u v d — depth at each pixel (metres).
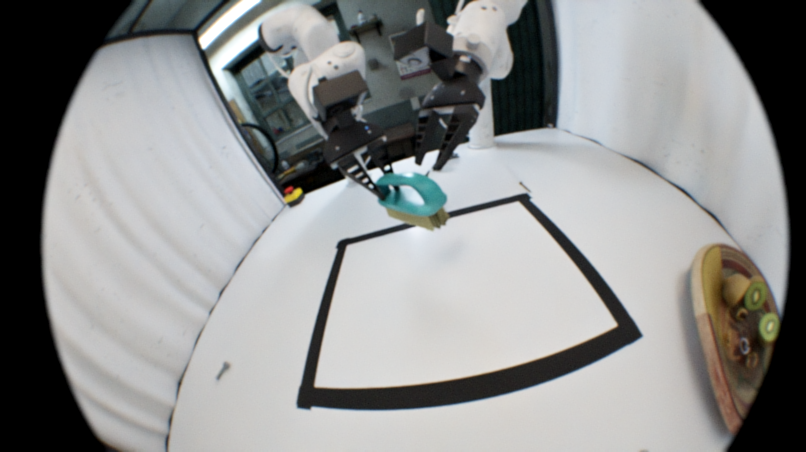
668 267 0.162
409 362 0.208
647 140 0.303
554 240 0.274
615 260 0.211
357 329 0.259
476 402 0.158
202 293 0.375
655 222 0.219
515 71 1.273
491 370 0.177
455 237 0.345
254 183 0.663
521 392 0.152
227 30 0.724
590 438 0.092
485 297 0.243
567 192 0.349
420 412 0.164
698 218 0.170
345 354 0.234
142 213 0.225
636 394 0.096
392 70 1.369
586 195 0.325
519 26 0.974
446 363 0.197
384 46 1.212
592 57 0.335
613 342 0.146
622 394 0.105
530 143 0.592
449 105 0.231
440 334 0.224
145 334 0.178
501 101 1.476
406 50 0.165
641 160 0.350
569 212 0.307
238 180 0.580
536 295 0.222
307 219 0.610
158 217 0.271
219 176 0.501
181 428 0.134
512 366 0.173
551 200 0.345
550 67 1.269
